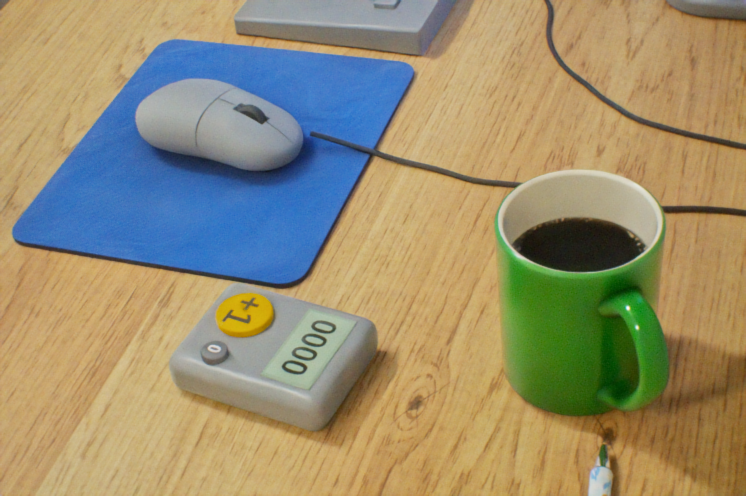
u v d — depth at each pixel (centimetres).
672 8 95.8
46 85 95.1
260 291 72.7
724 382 67.8
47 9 103.7
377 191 82.3
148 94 92.2
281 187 82.8
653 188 80.2
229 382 68.1
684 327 71.1
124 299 76.8
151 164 85.9
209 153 83.5
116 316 75.7
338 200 81.3
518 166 83.0
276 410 67.4
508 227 65.8
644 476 63.6
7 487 66.6
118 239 80.3
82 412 70.2
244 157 82.3
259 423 68.6
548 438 66.1
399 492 64.3
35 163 87.9
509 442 66.1
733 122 84.6
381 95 89.5
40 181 86.3
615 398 64.4
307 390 66.7
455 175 82.4
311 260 77.3
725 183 80.0
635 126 85.2
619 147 83.6
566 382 65.1
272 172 84.1
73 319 75.8
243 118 83.2
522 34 94.6
